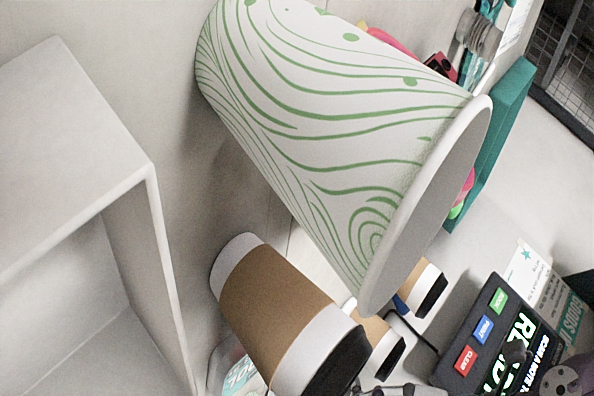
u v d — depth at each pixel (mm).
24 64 118
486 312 781
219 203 255
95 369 205
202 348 340
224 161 238
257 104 157
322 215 143
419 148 122
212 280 283
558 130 1345
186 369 175
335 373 232
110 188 95
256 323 255
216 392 372
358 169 130
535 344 746
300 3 168
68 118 106
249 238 287
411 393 507
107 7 138
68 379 200
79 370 204
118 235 164
